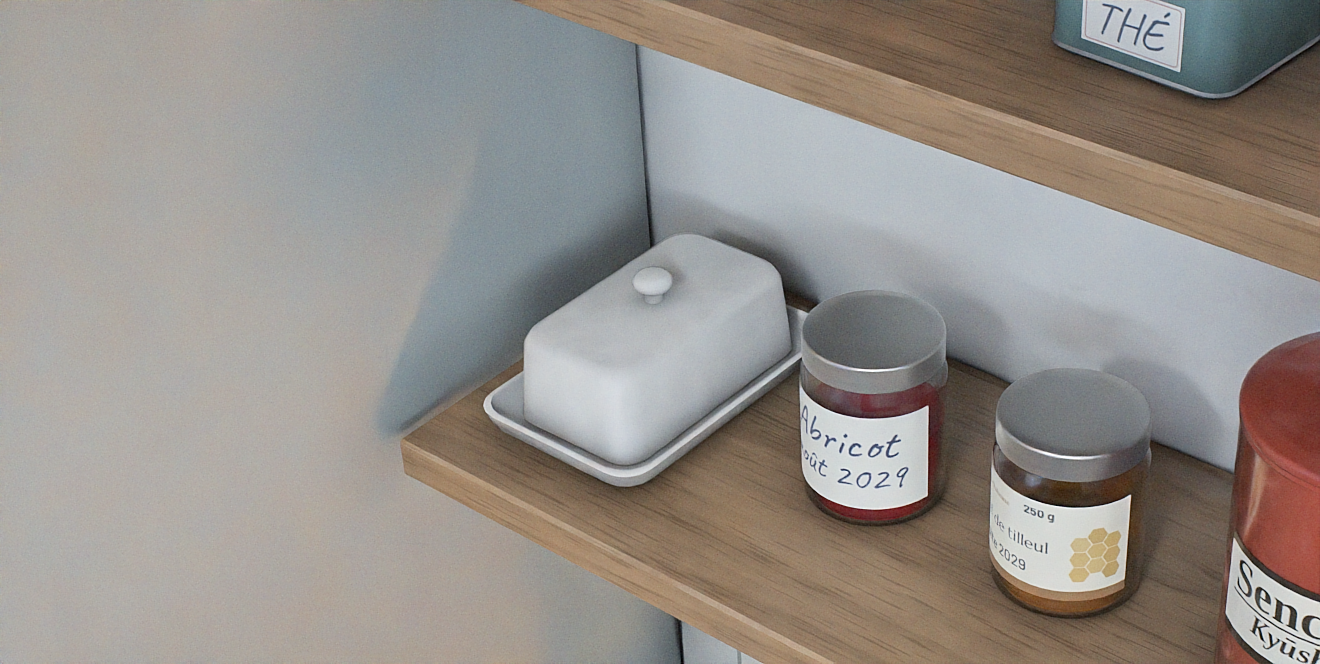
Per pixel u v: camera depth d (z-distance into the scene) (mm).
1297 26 813
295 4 1057
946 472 1136
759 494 1130
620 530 1114
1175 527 1091
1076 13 823
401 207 1160
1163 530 1090
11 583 1048
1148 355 1126
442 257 1198
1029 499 1009
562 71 1220
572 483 1147
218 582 1154
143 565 1109
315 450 1175
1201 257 1075
